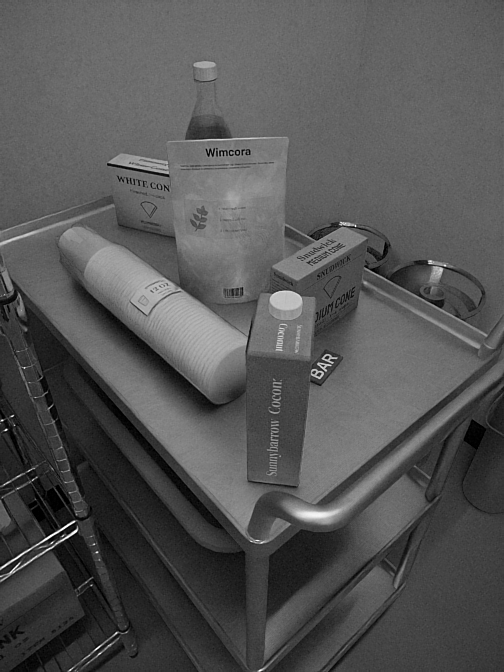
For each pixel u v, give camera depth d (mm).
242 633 787
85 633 1254
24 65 882
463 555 1398
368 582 1184
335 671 1196
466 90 1211
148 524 917
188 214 752
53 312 810
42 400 661
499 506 1458
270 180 738
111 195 1056
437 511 1493
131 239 972
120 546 1245
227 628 792
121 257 765
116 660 1212
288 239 972
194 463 604
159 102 1073
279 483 578
